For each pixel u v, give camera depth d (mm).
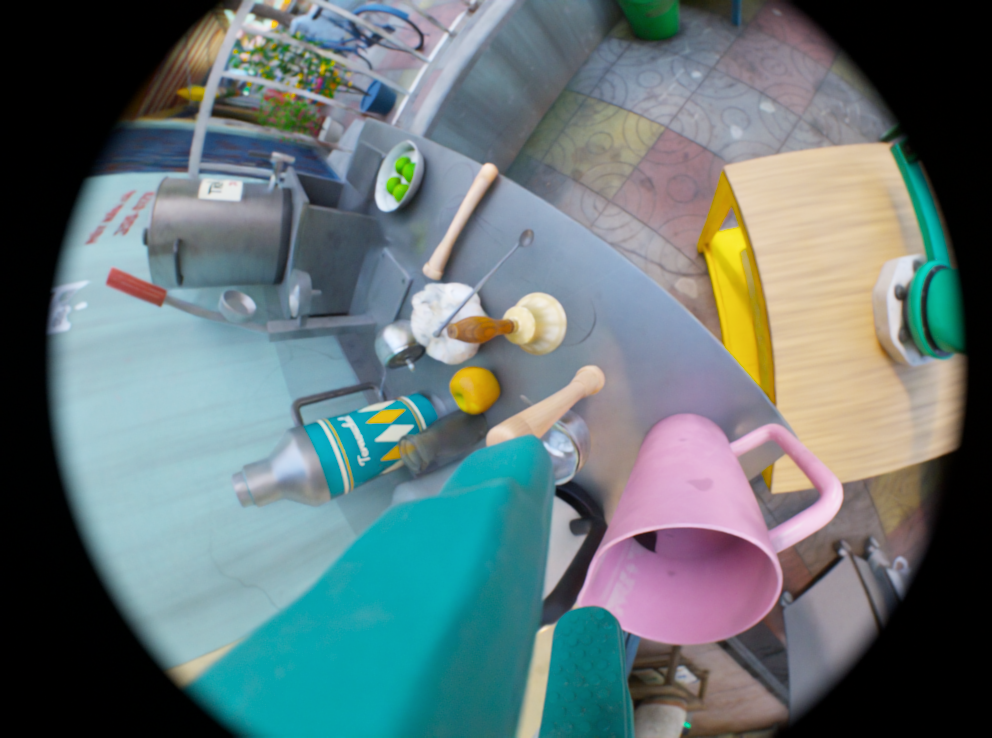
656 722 502
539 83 775
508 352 373
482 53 563
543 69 720
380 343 404
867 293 178
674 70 572
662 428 239
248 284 439
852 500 438
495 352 387
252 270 405
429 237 430
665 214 778
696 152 652
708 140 612
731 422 223
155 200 171
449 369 450
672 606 131
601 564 168
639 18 456
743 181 270
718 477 129
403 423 396
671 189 743
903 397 141
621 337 282
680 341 245
